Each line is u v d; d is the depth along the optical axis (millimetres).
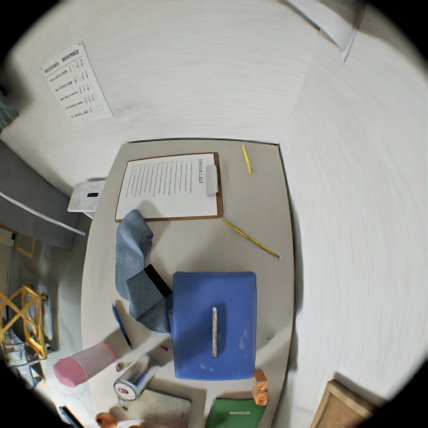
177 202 433
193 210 424
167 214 419
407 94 55
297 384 193
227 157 499
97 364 185
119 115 430
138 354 272
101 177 798
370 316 114
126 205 430
